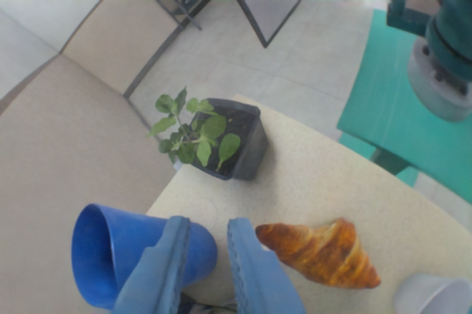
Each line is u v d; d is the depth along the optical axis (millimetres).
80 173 451
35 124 445
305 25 1231
